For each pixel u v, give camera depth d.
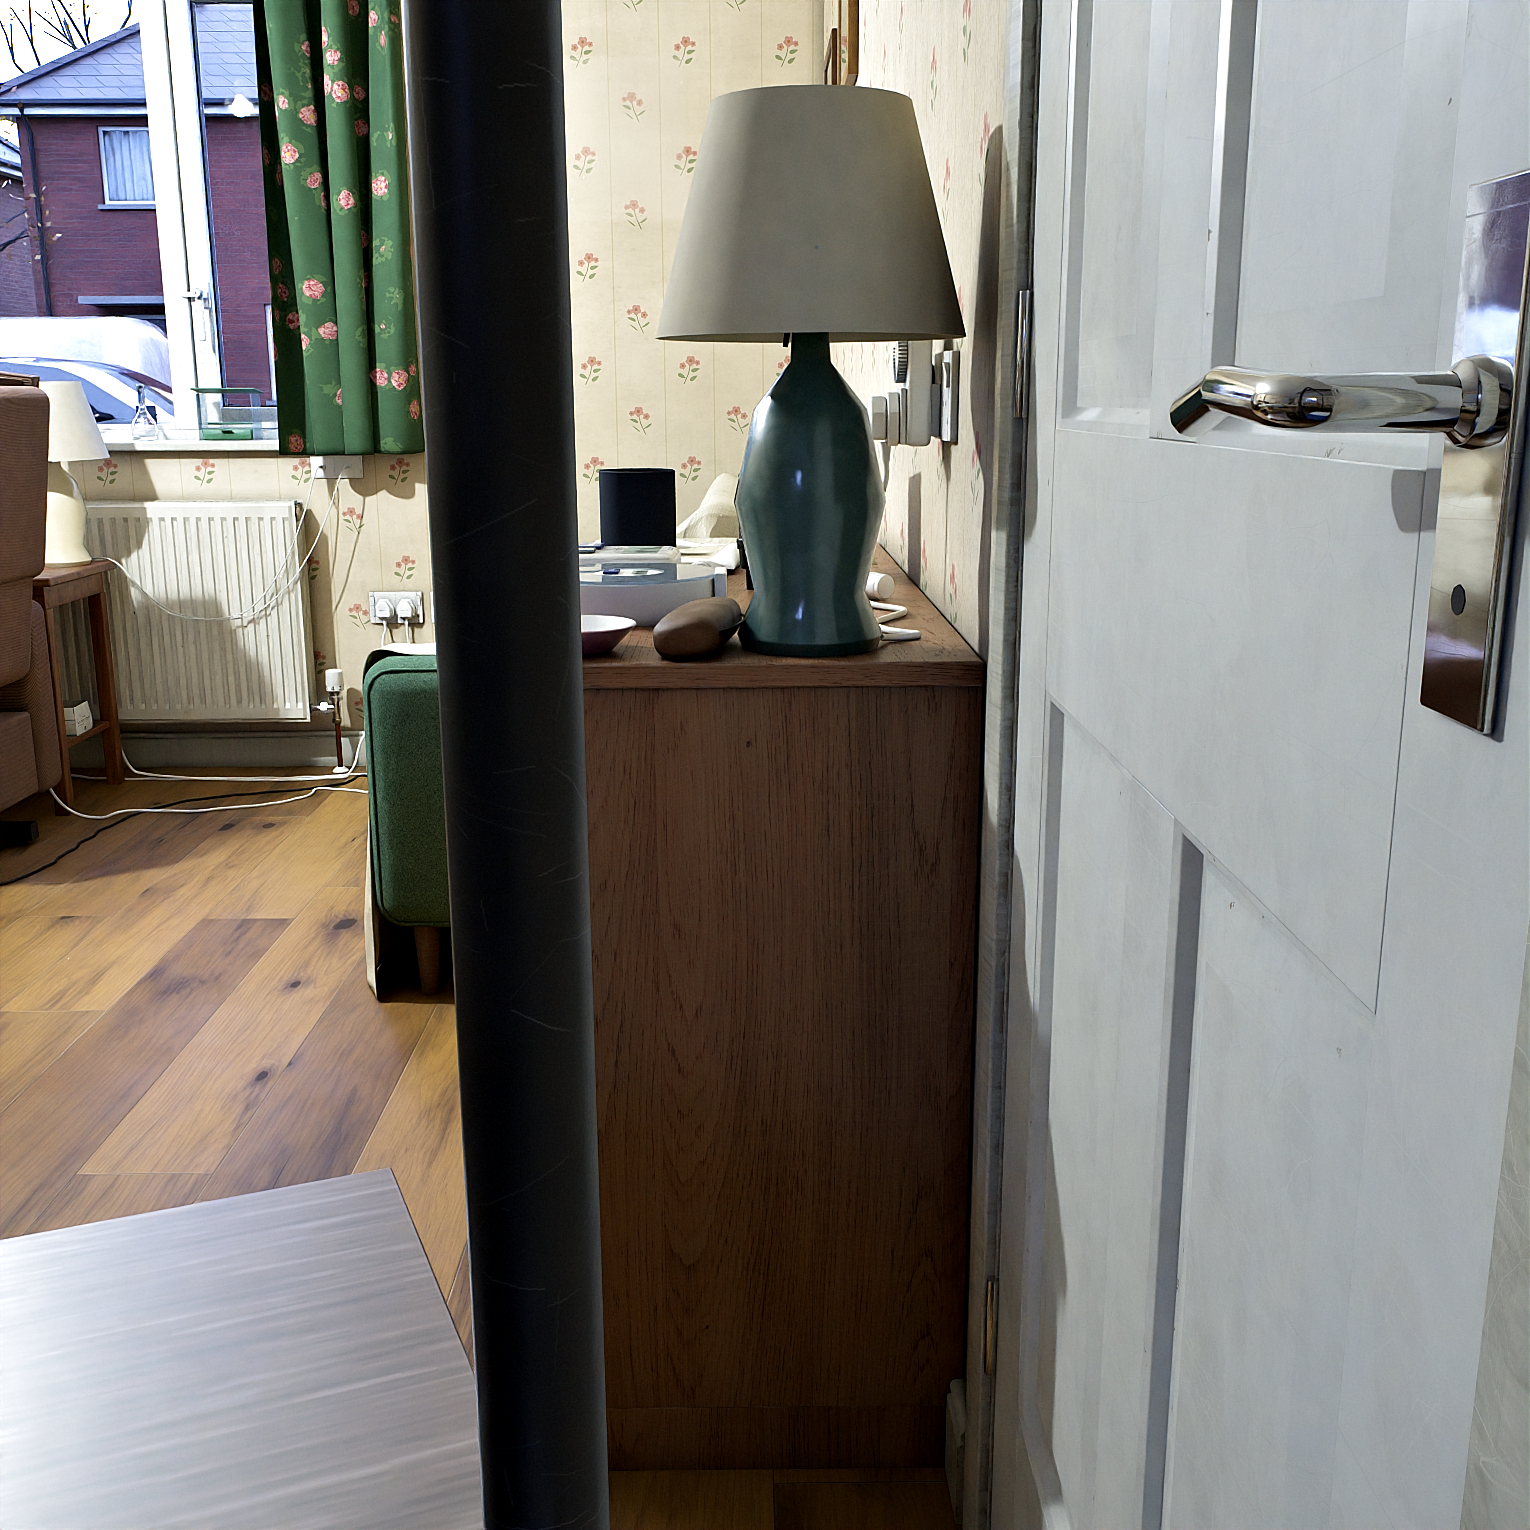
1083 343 0.995
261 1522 0.659
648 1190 1.475
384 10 3.889
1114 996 0.936
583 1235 0.290
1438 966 0.478
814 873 1.404
